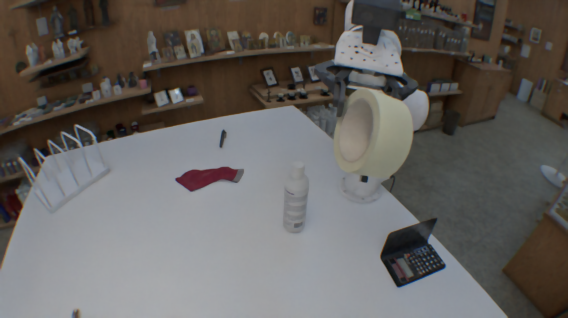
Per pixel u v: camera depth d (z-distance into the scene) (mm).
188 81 1915
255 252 583
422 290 487
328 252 583
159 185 760
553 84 3533
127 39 1561
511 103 4273
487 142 2792
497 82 2937
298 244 603
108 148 927
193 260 557
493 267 1384
